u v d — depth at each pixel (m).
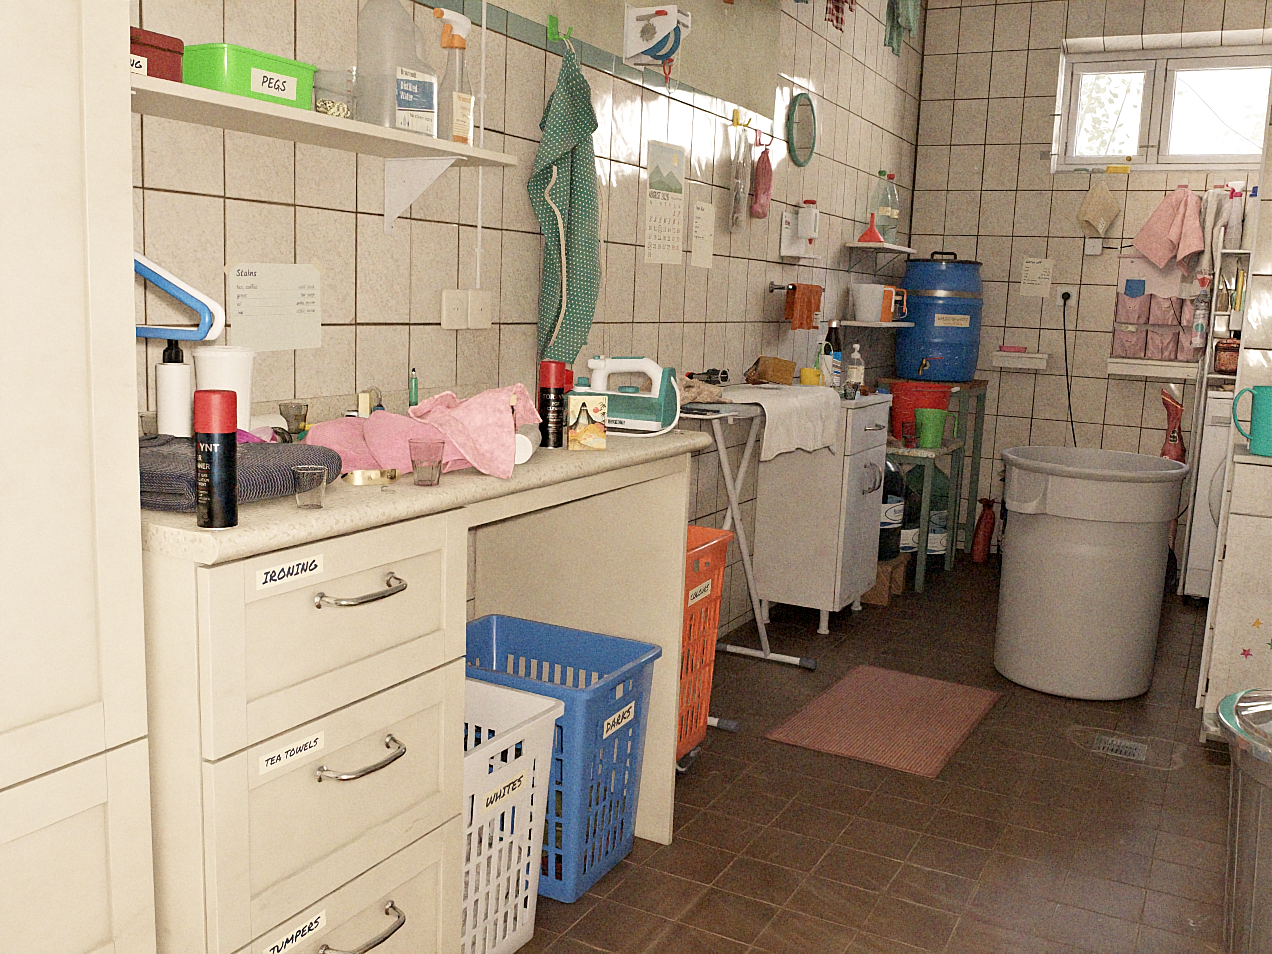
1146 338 4.984
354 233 2.116
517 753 2.381
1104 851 2.459
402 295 2.254
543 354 2.669
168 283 1.202
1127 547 3.330
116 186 1.156
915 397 4.780
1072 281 5.114
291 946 1.384
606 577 2.406
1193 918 2.192
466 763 1.742
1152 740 3.115
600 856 2.255
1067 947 2.078
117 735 1.231
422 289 2.306
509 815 1.903
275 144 1.922
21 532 1.114
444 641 1.598
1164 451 4.813
